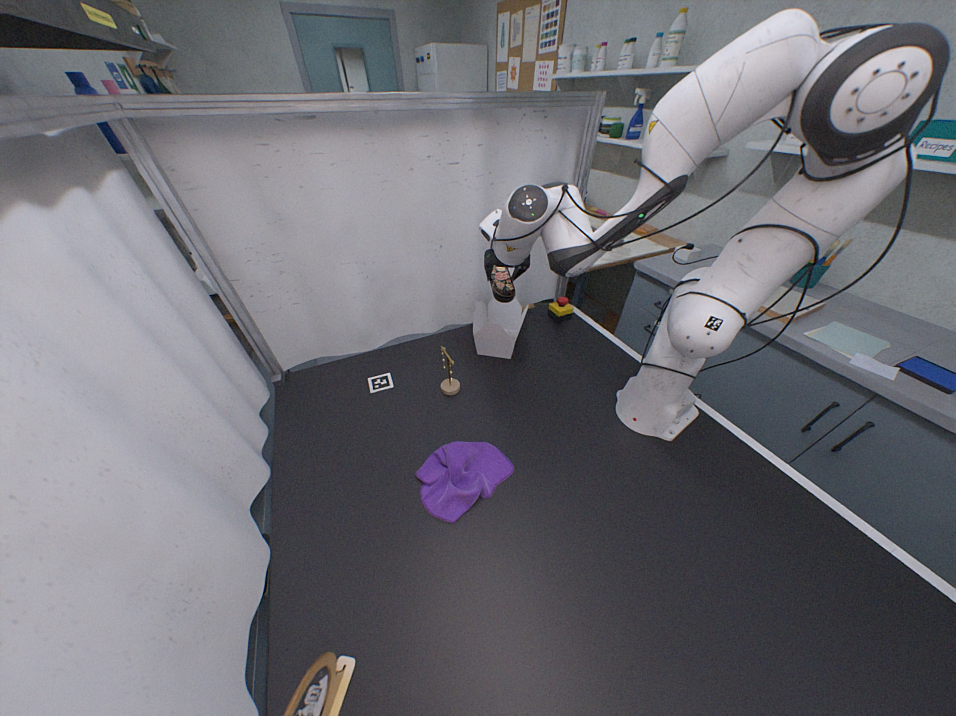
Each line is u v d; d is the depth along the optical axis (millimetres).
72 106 406
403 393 910
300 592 550
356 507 662
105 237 461
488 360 1020
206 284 1217
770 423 1193
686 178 484
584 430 810
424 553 596
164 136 591
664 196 492
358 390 920
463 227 951
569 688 461
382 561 586
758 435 1245
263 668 609
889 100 320
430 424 826
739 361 1231
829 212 424
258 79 2978
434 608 533
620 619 521
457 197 893
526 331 1141
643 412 773
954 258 1030
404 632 509
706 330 526
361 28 3048
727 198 1564
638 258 1675
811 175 427
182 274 645
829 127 353
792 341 1043
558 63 2096
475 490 655
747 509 656
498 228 667
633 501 670
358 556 593
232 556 496
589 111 874
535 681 467
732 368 1263
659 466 732
